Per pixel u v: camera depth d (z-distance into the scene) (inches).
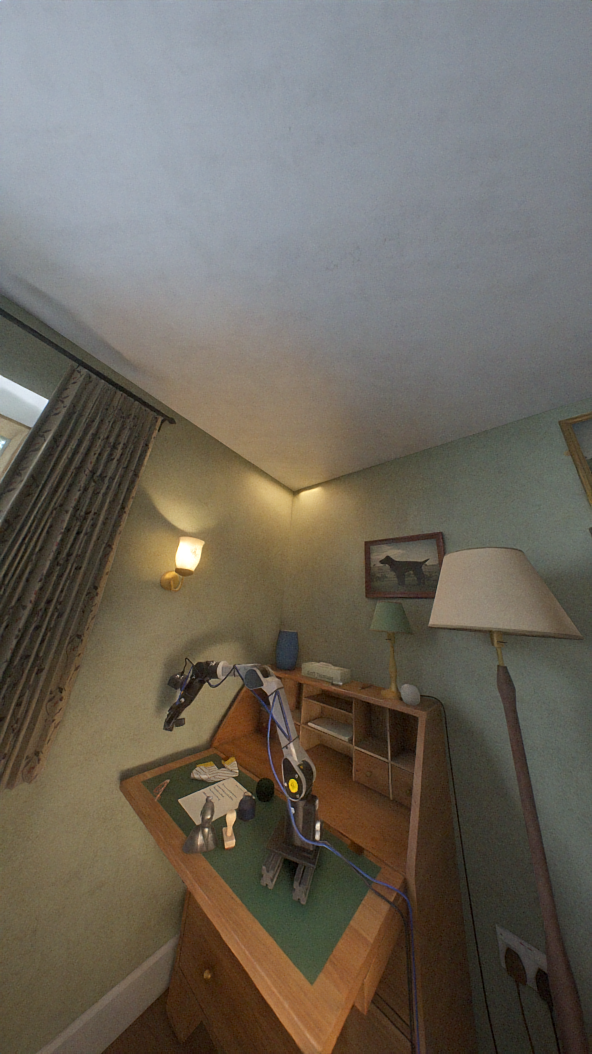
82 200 27.60
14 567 29.90
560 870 30.39
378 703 39.22
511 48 18.58
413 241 28.20
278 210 26.98
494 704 38.53
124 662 40.86
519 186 24.16
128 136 23.56
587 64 18.85
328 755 46.89
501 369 40.56
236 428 59.01
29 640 30.57
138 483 43.67
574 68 19.02
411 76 19.84
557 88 19.76
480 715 39.08
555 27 17.82
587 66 18.92
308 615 64.85
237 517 64.15
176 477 53.24
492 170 23.47
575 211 25.24
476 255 28.77
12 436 45.46
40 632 30.94
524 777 27.53
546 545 40.80
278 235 28.73
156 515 48.73
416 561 52.28
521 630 26.66
